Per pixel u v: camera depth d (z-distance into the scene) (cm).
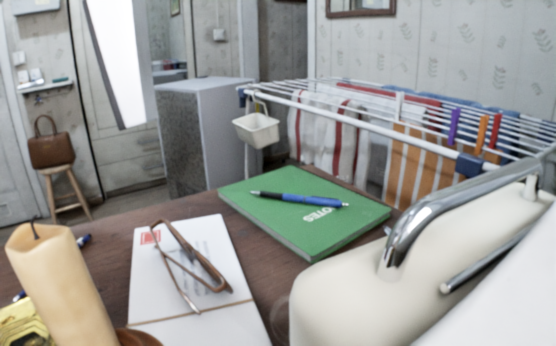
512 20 79.7
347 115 89.9
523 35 78.3
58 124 188.1
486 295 7.8
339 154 92.9
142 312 25.0
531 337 6.3
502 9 81.3
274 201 44.0
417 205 12.7
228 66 243.3
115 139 216.0
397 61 122.8
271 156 289.8
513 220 16.8
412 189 75.9
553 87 74.9
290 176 51.7
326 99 95.6
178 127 178.5
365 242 36.7
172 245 34.3
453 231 16.2
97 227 39.6
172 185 205.2
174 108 175.1
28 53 162.5
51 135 169.6
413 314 11.4
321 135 99.6
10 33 151.7
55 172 171.9
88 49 185.8
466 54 96.7
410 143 58.7
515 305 7.3
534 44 76.2
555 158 78.9
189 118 168.8
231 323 24.4
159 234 36.3
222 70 241.8
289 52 264.8
